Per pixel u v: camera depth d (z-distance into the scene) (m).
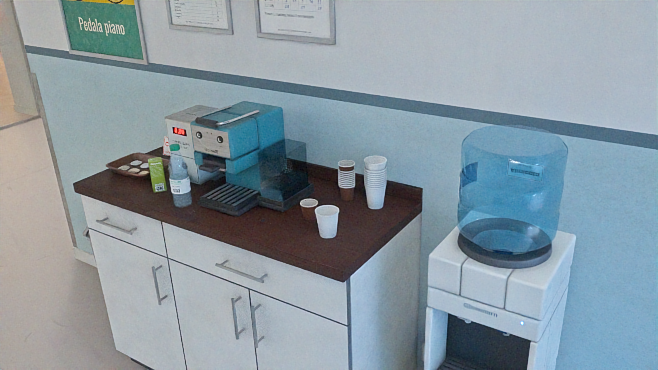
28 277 3.344
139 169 2.343
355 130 2.071
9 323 2.965
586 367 1.912
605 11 1.508
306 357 1.892
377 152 2.054
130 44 2.549
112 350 2.752
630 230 1.675
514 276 1.496
